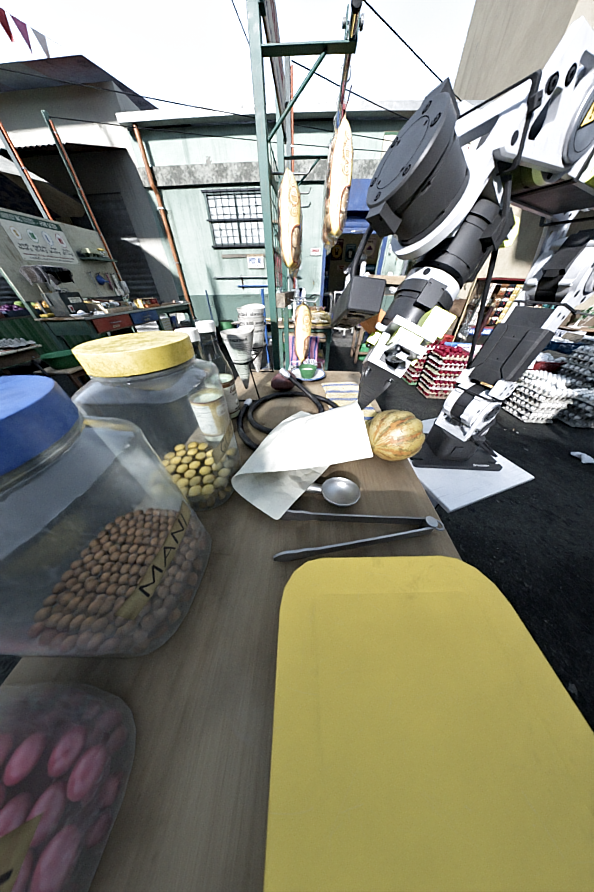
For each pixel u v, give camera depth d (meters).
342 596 0.135
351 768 0.084
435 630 0.121
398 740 0.089
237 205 2.923
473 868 0.067
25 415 0.078
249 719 0.136
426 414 1.854
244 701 0.142
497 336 0.326
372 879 0.066
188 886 0.094
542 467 1.304
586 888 0.064
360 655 0.112
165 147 2.589
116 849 0.100
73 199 2.517
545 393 1.587
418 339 0.166
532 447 1.473
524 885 0.065
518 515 1.023
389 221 0.147
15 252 1.446
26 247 1.503
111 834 0.103
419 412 1.883
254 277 3.490
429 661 0.110
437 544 0.234
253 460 0.272
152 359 0.160
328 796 0.079
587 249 0.231
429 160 0.118
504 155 0.124
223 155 2.620
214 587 0.200
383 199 0.139
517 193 0.190
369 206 0.152
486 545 0.903
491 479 0.417
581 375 1.762
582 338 2.141
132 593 0.119
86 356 0.145
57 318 1.597
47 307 2.911
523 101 0.113
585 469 1.288
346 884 0.066
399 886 0.065
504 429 1.661
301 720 0.094
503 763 0.084
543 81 0.107
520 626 0.120
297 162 2.604
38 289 1.595
